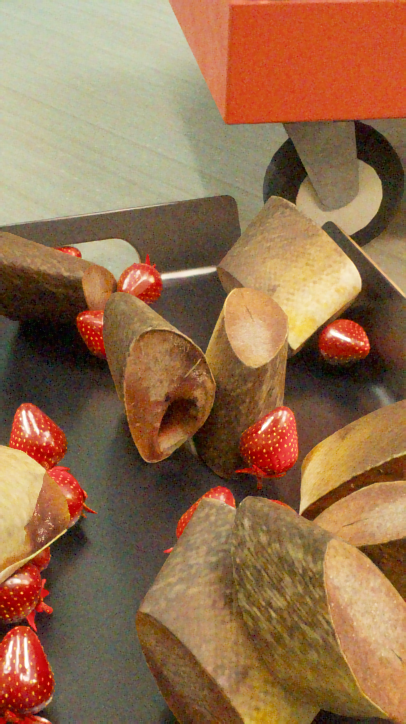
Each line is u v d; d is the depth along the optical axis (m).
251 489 0.628
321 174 0.804
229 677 0.468
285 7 0.703
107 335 0.626
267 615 0.459
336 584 0.430
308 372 0.720
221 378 0.640
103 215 0.789
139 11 1.314
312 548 0.438
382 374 0.704
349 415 0.685
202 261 0.812
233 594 0.486
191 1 0.832
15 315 0.727
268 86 0.730
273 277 0.723
